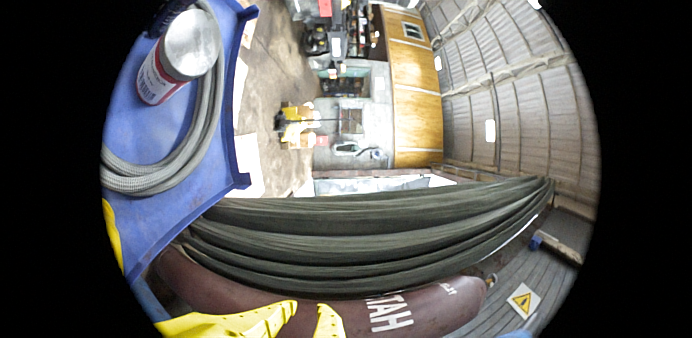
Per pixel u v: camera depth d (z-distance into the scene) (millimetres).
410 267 431
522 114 1857
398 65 4542
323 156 4950
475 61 3126
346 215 577
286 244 487
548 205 664
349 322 221
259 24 856
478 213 634
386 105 4800
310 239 536
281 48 1604
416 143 5064
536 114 1318
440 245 518
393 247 475
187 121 126
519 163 2182
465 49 3303
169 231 77
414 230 594
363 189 4906
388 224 588
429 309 224
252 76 1119
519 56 1106
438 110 4909
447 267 397
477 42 2550
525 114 1738
